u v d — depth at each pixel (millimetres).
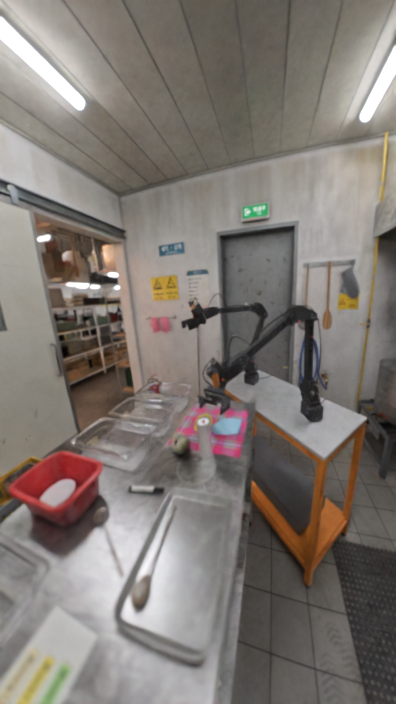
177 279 2289
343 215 1722
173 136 1474
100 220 1948
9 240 1234
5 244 1214
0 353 1205
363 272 1779
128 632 328
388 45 913
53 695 266
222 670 641
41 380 1452
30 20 737
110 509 570
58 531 510
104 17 771
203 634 336
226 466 708
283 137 1543
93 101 1140
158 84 1084
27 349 1358
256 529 1267
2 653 304
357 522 1257
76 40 836
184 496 600
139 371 2693
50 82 998
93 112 1212
